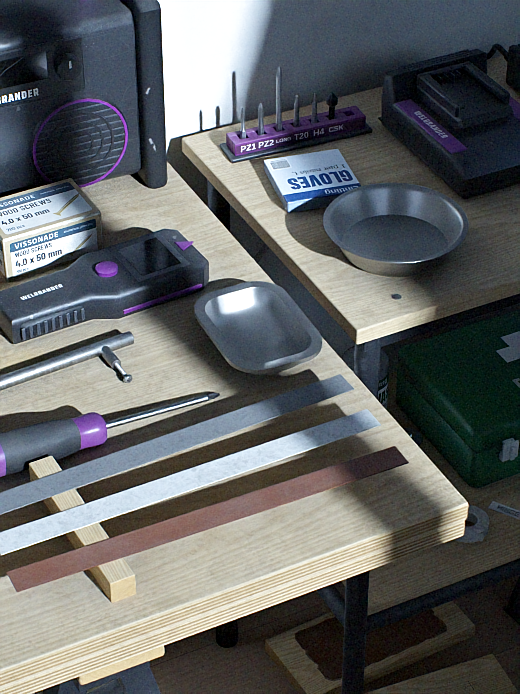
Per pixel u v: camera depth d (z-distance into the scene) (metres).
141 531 1.325
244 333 1.548
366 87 2.079
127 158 1.715
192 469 1.380
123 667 1.348
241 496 1.355
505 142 1.874
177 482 1.368
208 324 1.526
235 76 1.985
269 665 2.394
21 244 1.598
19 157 1.663
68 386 1.495
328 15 1.997
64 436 1.406
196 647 2.420
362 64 2.058
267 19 1.962
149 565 1.326
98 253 1.599
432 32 2.079
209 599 1.303
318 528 1.357
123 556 1.304
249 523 1.362
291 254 1.788
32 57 1.606
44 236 1.605
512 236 1.812
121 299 1.554
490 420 2.100
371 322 1.698
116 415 1.465
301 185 1.864
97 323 1.564
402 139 1.939
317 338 1.510
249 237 2.124
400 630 2.416
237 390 1.490
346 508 1.375
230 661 2.400
